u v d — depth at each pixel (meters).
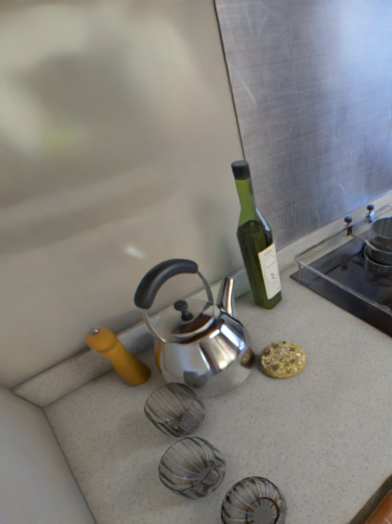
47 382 0.496
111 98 0.363
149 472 0.440
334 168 0.688
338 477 0.426
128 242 0.471
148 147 0.418
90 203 0.408
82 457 0.458
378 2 0.529
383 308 0.562
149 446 0.466
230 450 0.457
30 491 0.335
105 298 0.497
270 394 0.520
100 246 0.447
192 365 0.459
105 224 0.435
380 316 0.629
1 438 0.360
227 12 0.390
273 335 0.612
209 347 0.456
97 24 0.322
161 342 0.451
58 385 0.512
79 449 0.467
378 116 0.690
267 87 0.480
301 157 0.605
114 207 0.431
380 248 0.722
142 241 0.486
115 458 0.455
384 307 0.563
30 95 0.318
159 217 0.483
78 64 0.329
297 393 0.520
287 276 0.742
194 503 0.410
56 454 0.444
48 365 0.495
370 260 0.764
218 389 0.505
